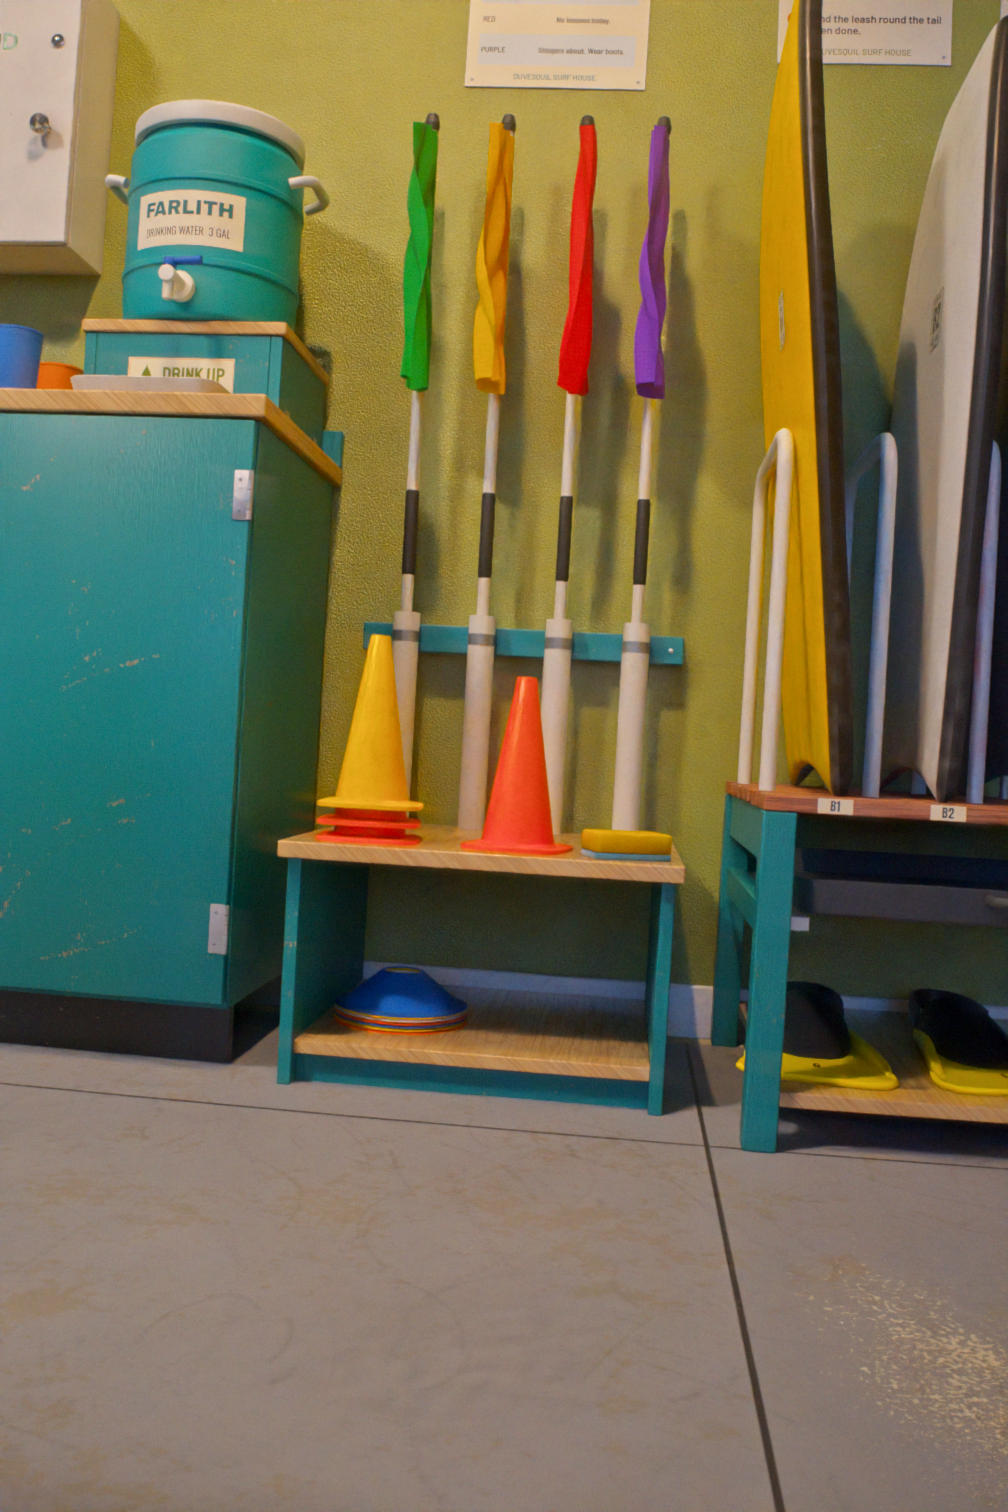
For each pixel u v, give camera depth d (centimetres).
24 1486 76.1
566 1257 116.7
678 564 211.0
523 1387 92.3
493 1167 140.5
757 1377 95.7
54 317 220.9
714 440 210.4
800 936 209.3
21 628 172.9
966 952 206.9
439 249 214.6
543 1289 109.5
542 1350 98.3
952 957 207.1
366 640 211.8
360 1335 99.0
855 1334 103.7
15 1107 151.1
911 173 207.4
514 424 213.5
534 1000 204.2
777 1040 150.6
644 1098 167.0
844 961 208.7
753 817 169.2
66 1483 76.8
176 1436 82.9
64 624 172.4
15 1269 106.7
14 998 180.1
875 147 207.8
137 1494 76.2
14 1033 180.1
